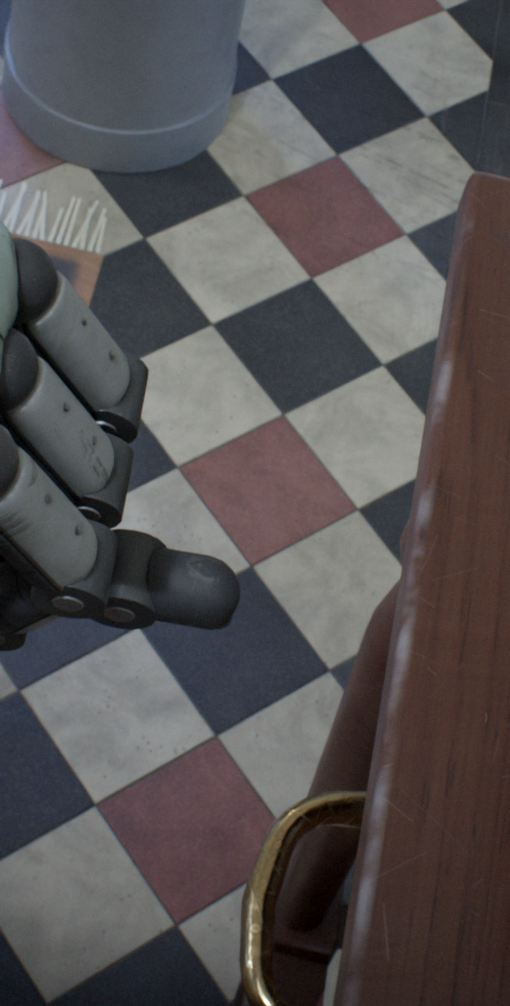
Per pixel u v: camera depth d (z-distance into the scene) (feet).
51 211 5.801
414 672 2.050
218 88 5.869
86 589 1.495
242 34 6.346
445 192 6.103
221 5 5.532
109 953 4.575
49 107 5.794
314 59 6.336
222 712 4.975
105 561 1.517
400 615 2.104
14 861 4.663
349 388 5.616
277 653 5.096
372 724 3.188
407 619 2.089
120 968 4.559
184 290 5.718
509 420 2.256
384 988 1.853
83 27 5.488
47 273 1.465
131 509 5.269
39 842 4.700
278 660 5.085
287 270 5.823
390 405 5.606
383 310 5.797
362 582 5.259
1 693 4.903
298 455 5.457
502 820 1.971
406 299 5.836
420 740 2.007
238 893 4.711
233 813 4.825
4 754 4.812
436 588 2.113
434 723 2.020
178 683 5.005
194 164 5.997
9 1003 4.470
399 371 5.680
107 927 4.610
